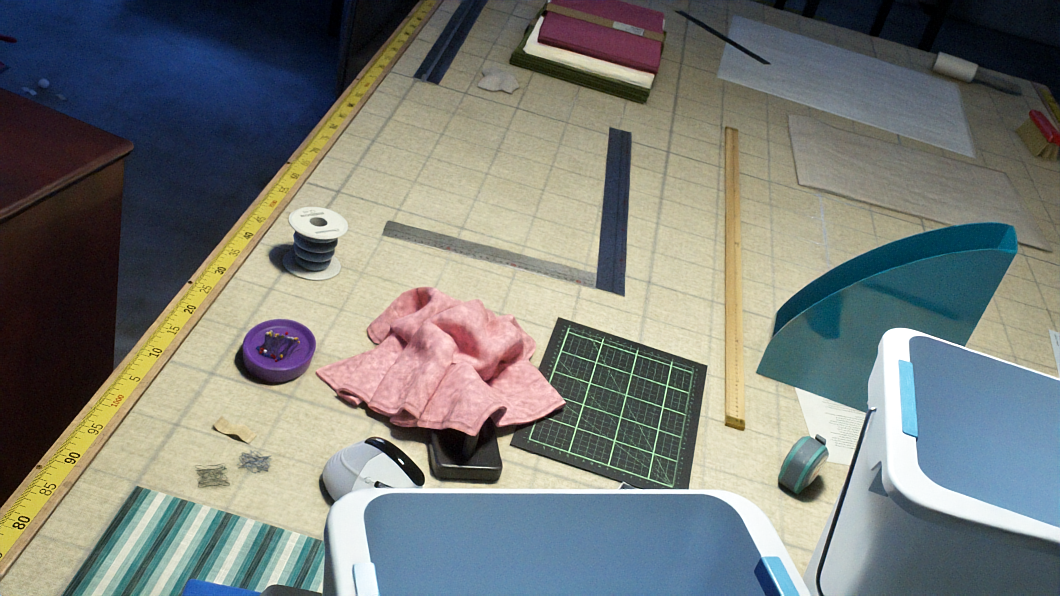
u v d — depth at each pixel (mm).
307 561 1161
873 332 1552
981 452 1182
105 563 1102
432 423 1340
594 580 887
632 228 1909
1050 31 7014
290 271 1573
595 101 2320
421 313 1459
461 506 810
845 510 1166
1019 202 2380
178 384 1336
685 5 2986
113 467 1207
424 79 2200
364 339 1489
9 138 1409
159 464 1225
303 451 1292
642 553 883
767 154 2298
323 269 1594
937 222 2212
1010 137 2718
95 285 1531
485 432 1360
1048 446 1161
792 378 1621
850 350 1575
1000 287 2044
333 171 1836
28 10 4158
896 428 992
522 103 2228
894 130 2576
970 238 1535
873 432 1032
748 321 1748
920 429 1187
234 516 1188
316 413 1350
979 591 985
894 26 6595
